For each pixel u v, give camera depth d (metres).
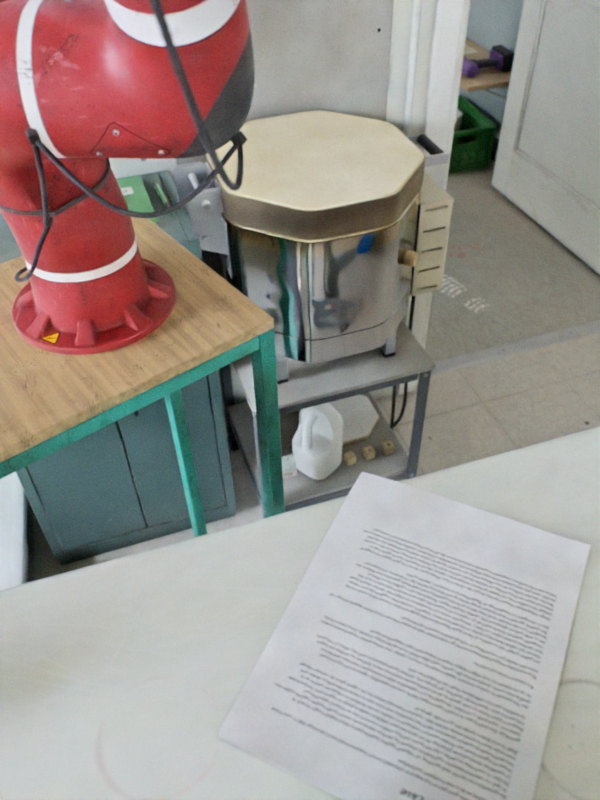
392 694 0.542
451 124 1.729
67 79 0.604
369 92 1.591
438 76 1.621
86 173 0.781
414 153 1.406
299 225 1.283
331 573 0.618
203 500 1.881
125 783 0.501
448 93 1.657
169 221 1.409
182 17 0.515
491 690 0.543
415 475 1.911
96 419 0.827
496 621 0.583
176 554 0.635
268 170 1.365
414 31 1.526
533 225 3.045
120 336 0.884
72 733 0.526
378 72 1.567
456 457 2.123
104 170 0.807
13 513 1.814
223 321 0.919
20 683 0.553
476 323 2.575
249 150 1.427
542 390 2.321
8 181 0.736
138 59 0.568
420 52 1.583
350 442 1.952
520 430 2.197
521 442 2.161
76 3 0.614
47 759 0.513
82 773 0.506
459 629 0.579
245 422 2.017
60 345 0.874
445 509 0.664
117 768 0.508
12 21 0.604
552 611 0.588
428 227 1.527
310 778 0.501
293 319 1.440
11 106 0.619
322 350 1.489
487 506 0.667
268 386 0.992
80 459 1.640
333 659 0.562
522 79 2.883
